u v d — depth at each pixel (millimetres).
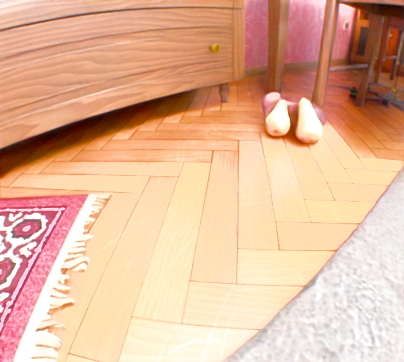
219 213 415
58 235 368
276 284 299
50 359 213
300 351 220
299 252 338
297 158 554
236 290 296
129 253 351
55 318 263
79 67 515
